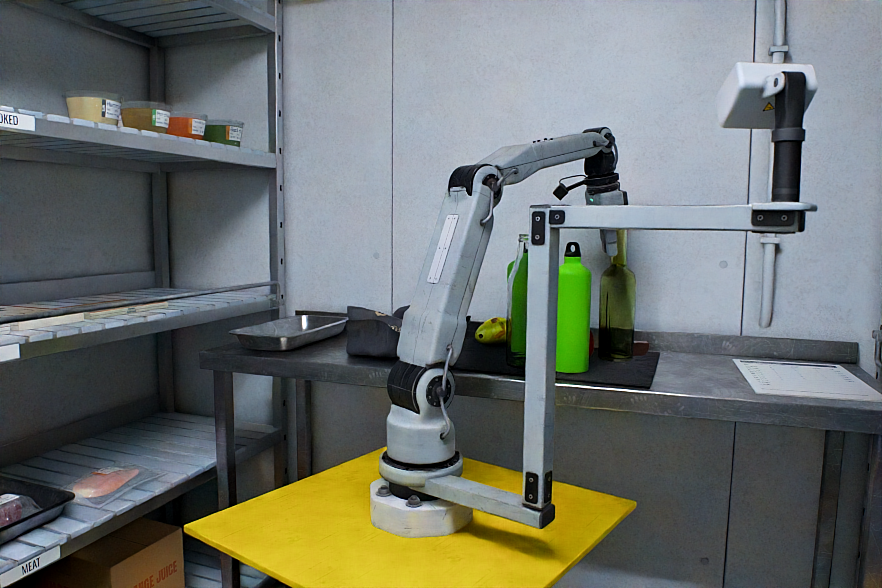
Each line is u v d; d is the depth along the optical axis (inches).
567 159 46.92
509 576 35.01
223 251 74.72
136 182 73.82
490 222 42.14
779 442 56.63
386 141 66.60
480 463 51.97
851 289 53.60
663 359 54.80
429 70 64.33
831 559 53.80
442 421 40.88
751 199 55.61
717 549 59.26
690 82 56.37
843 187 53.10
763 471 57.30
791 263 55.01
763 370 50.10
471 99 63.17
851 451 54.70
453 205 42.57
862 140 52.28
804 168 53.97
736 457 57.98
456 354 41.00
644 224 30.79
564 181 60.91
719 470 58.58
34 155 59.88
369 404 70.13
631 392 44.46
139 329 52.30
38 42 61.09
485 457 66.19
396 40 65.20
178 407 79.20
